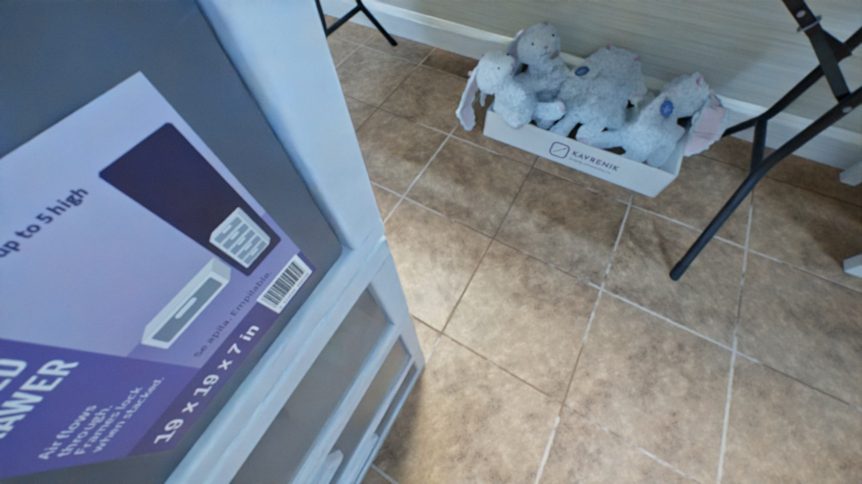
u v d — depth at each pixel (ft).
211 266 0.311
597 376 2.482
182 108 0.230
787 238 3.007
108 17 0.177
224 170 0.279
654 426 2.308
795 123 3.295
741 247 2.982
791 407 2.336
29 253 0.190
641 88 3.424
